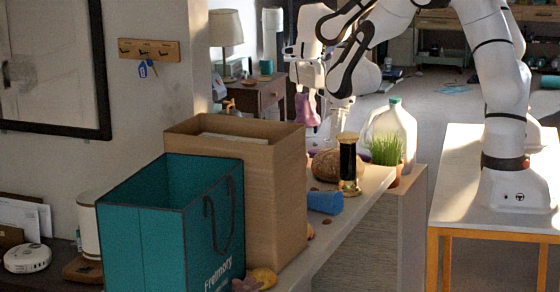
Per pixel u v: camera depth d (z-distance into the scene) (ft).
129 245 5.986
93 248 8.013
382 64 27.644
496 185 7.895
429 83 25.198
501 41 7.564
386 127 10.017
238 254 6.824
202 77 7.951
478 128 10.282
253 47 20.315
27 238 8.683
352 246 9.973
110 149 8.347
